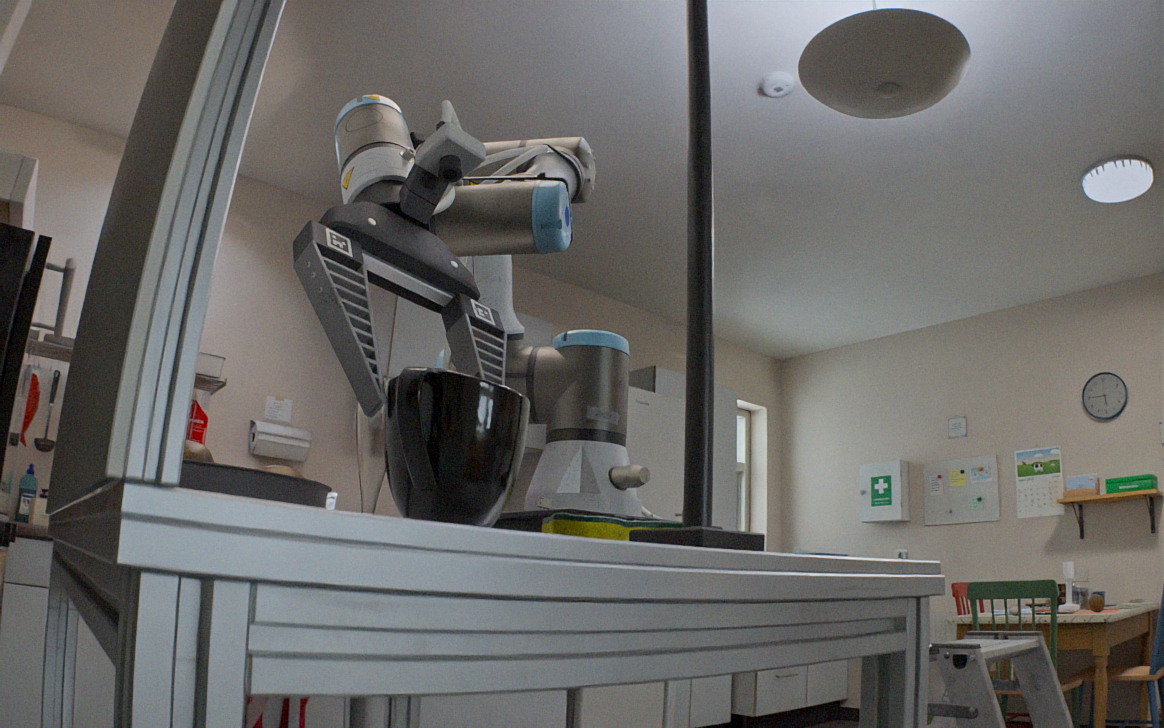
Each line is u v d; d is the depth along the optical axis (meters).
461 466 0.375
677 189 3.258
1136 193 2.718
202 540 0.239
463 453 0.375
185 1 0.665
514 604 0.331
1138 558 3.445
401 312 3.274
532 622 0.336
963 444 4.398
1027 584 2.695
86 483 0.288
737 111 2.662
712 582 0.404
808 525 5.162
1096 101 2.315
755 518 5.306
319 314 0.420
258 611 0.257
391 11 2.184
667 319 4.881
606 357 0.837
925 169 2.924
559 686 0.339
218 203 0.260
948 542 4.345
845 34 1.641
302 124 2.805
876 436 4.889
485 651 0.328
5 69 2.280
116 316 0.302
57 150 2.638
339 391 3.369
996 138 2.642
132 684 0.222
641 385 4.187
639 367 4.645
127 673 0.226
